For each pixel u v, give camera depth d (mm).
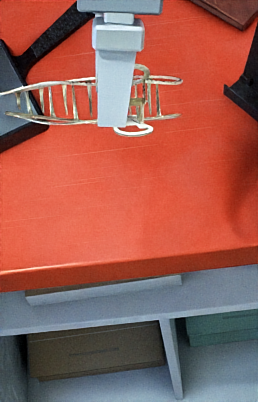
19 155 674
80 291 823
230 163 648
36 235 635
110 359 1170
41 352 1186
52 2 757
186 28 723
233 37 712
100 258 619
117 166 658
